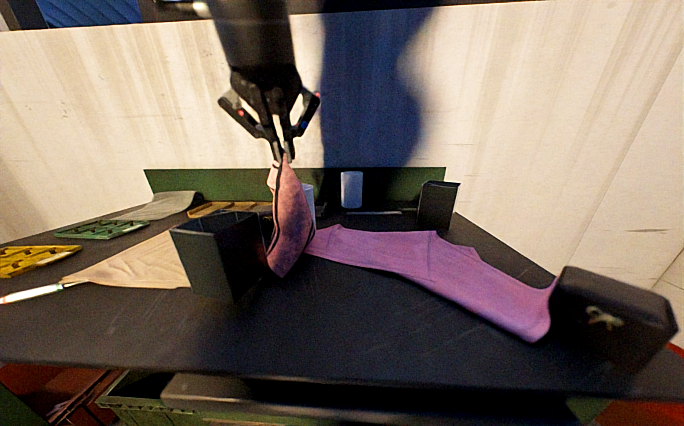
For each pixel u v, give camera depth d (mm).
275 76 210
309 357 179
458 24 496
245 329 207
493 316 206
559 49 504
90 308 237
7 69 600
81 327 212
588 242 709
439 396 192
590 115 556
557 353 179
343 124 604
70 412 565
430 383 158
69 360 179
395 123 594
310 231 314
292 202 288
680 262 700
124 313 229
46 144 686
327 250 354
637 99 535
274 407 190
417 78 546
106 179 725
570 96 541
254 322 215
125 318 223
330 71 552
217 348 188
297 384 203
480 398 190
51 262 324
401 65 537
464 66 529
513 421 175
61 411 550
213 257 216
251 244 262
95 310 234
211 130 634
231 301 240
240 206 605
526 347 184
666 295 731
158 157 680
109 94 610
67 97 621
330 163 653
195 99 601
